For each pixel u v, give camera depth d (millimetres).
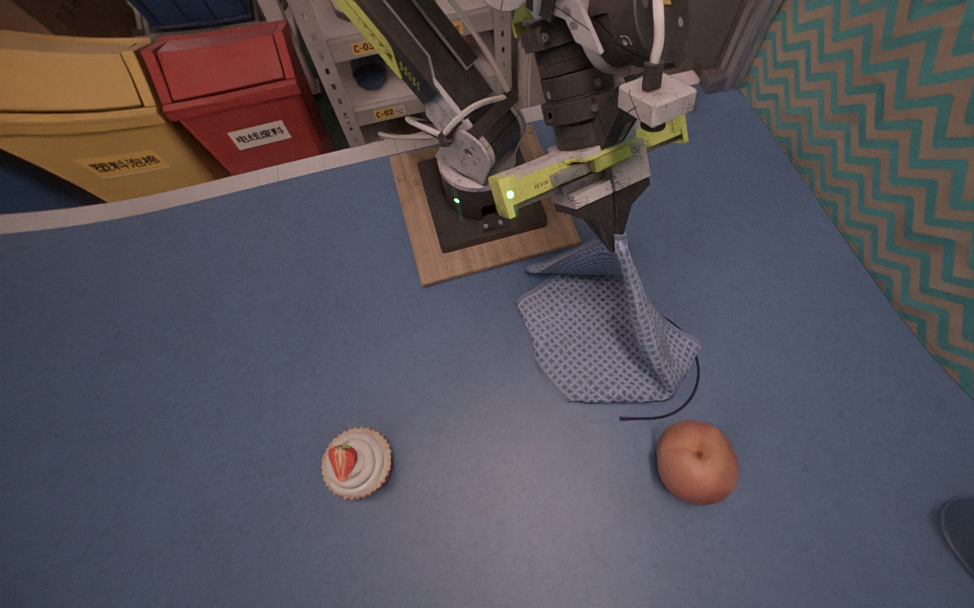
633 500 516
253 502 512
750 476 526
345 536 499
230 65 1209
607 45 334
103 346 587
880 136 571
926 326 583
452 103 501
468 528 503
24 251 643
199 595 479
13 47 1173
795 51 655
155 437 541
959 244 527
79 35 1741
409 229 651
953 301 548
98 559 496
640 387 555
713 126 747
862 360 584
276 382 569
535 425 549
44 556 501
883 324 605
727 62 752
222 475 523
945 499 522
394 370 576
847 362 583
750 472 528
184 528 502
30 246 647
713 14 1339
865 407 560
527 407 558
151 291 619
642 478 525
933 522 512
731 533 502
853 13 568
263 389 565
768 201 686
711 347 591
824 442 542
